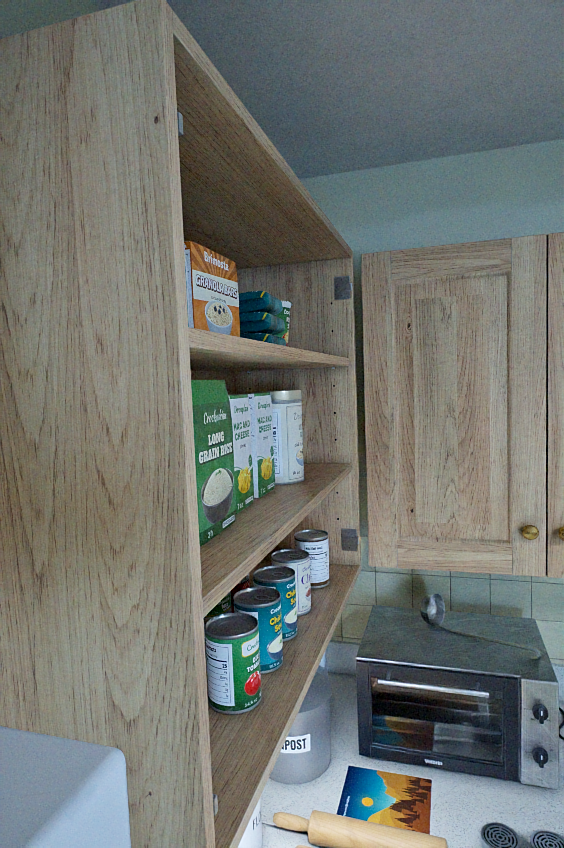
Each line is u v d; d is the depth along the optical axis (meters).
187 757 0.465
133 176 0.431
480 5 0.890
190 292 0.695
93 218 0.445
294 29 0.932
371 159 1.493
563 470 1.184
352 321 1.244
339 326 1.254
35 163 0.456
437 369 1.244
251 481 0.878
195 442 0.643
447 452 1.254
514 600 1.544
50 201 0.455
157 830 0.481
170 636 0.459
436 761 1.241
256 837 1.051
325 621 0.996
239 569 0.582
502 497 1.233
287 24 0.918
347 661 1.689
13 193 0.465
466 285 1.214
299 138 1.348
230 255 1.171
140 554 0.461
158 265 0.431
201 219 0.911
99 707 0.488
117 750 0.113
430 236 1.524
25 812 0.096
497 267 1.187
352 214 1.582
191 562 0.448
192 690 0.458
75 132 0.442
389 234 1.556
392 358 1.270
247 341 0.614
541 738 1.170
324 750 1.266
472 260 1.200
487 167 1.466
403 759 1.263
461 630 1.405
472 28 0.948
